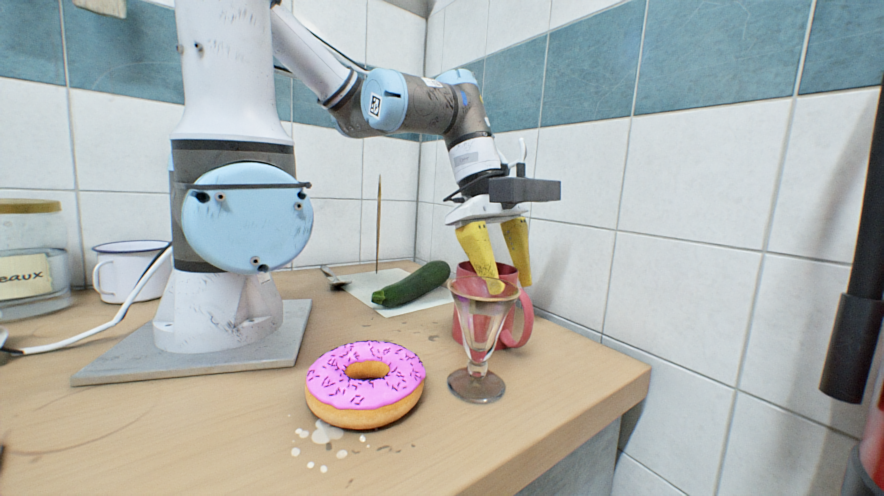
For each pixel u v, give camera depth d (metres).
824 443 0.302
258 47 0.261
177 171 0.251
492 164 0.401
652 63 0.407
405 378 0.282
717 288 0.362
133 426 0.253
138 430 0.250
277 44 0.361
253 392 0.302
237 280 0.363
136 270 0.472
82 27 0.480
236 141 0.247
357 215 0.770
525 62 0.565
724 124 0.353
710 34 0.360
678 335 0.393
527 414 0.297
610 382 0.357
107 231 0.526
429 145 0.810
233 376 0.323
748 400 0.344
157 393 0.292
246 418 0.269
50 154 0.479
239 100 0.254
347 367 0.308
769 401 0.331
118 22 0.500
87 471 0.214
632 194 0.431
